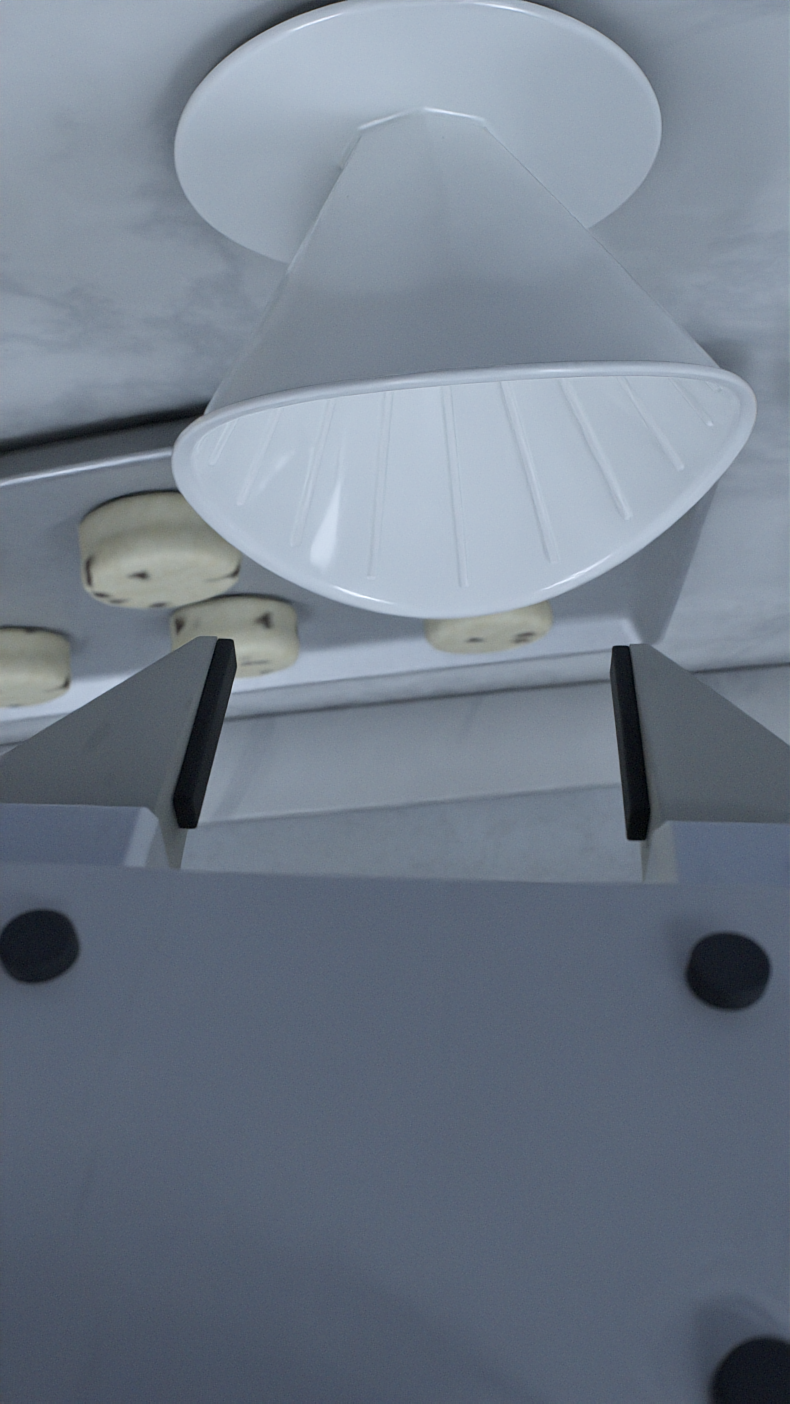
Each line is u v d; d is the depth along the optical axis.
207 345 0.338
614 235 0.289
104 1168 0.075
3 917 0.091
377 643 0.667
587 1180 0.072
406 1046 0.081
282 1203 0.073
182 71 0.217
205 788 0.130
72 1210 0.073
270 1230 0.072
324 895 0.091
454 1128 0.076
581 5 0.199
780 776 0.116
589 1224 0.070
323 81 0.210
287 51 0.199
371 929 0.088
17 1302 0.069
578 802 0.834
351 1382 0.064
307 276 0.201
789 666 0.797
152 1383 0.065
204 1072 0.080
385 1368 0.065
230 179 0.241
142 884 0.093
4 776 0.123
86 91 0.220
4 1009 0.085
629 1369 0.063
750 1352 0.061
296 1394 0.064
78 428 0.383
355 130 0.226
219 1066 0.081
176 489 0.439
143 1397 0.064
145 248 0.284
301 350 0.185
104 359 0.340
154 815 0.115
